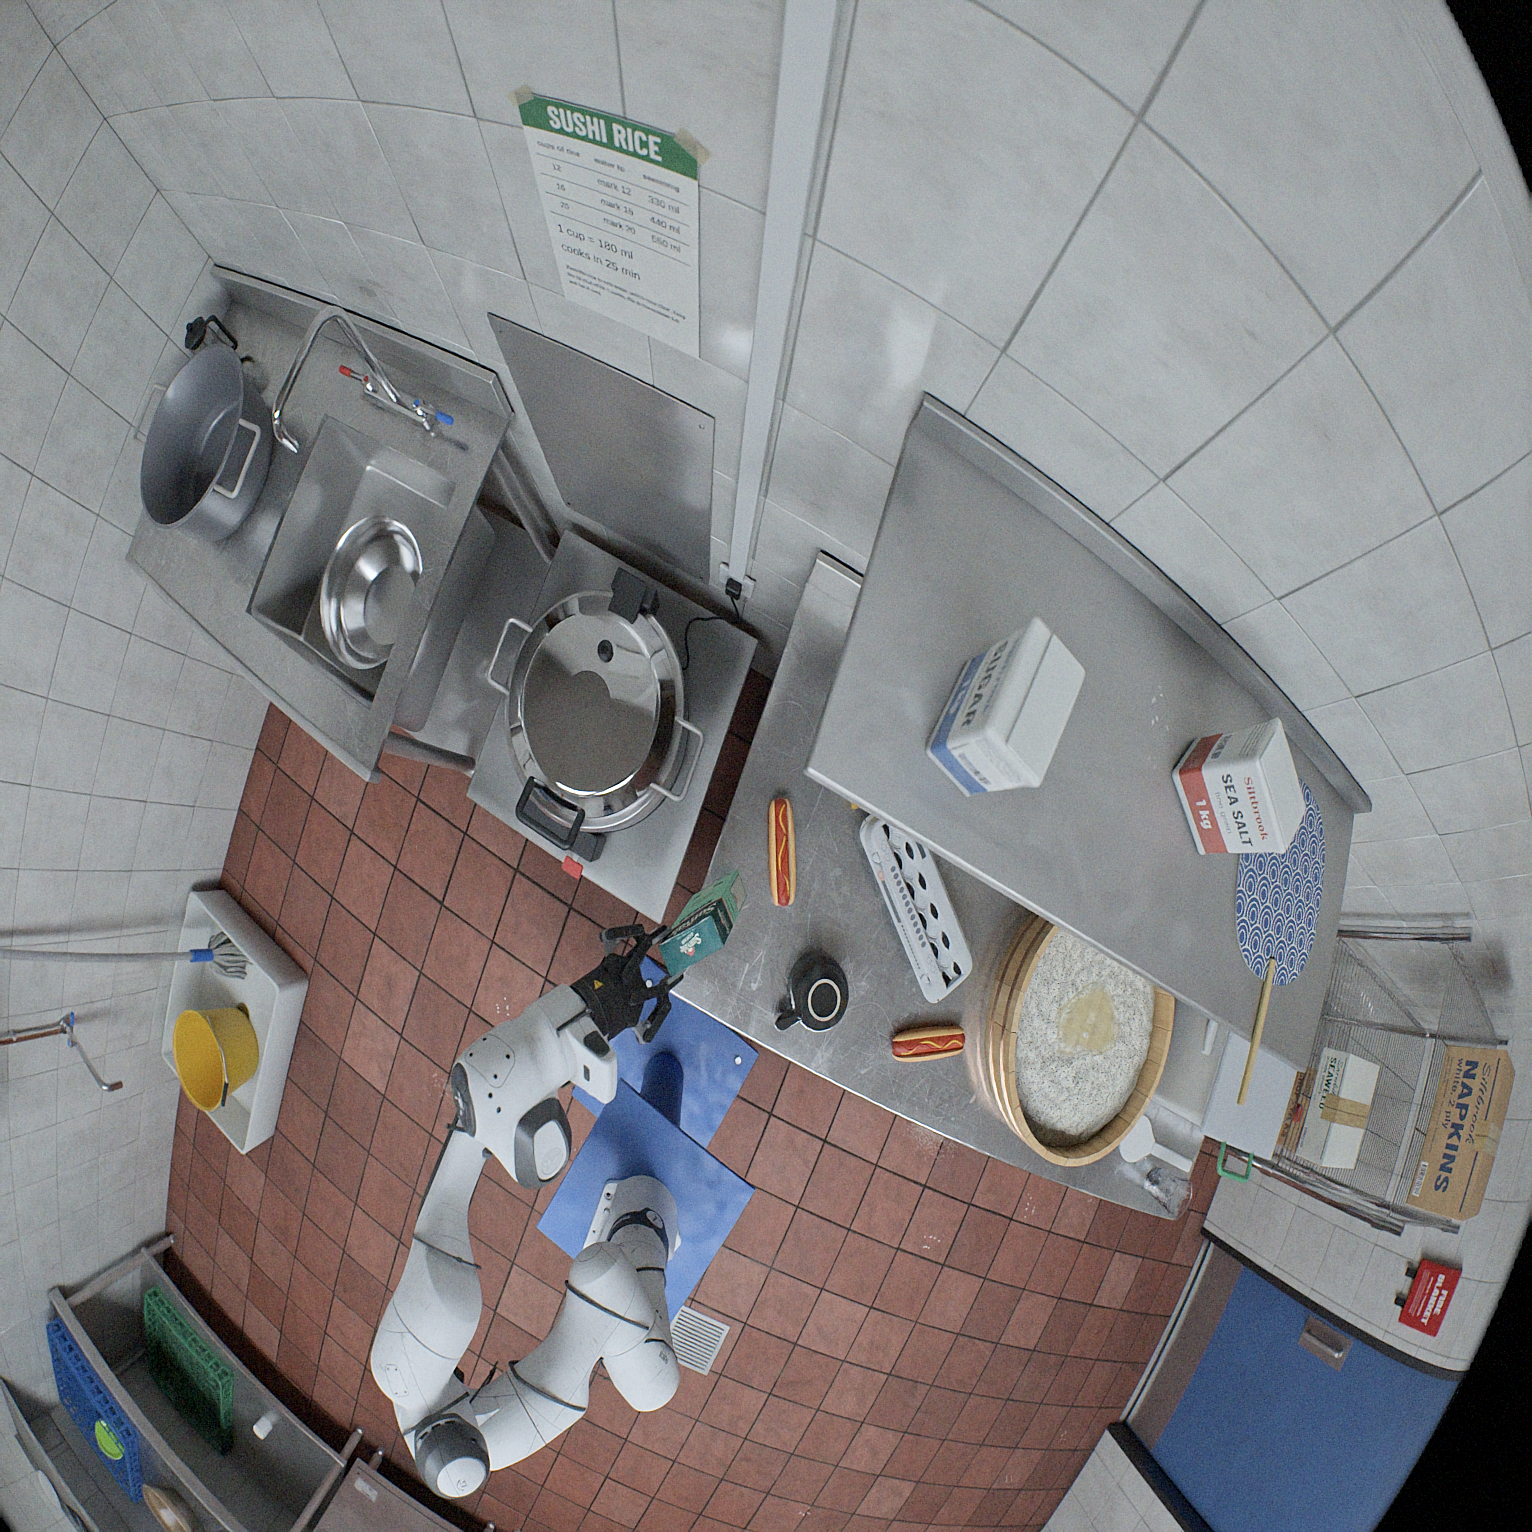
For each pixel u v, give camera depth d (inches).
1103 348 16.94
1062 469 22.89
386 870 77.20
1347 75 4.31
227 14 17.17
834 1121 72.93
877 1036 41.68
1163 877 23.08
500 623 71.02
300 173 29.02
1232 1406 42.74
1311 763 23.43
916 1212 71.06
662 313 28.67
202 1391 56.65
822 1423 67.02
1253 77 6.86
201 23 17.51
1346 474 12.20
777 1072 73.83
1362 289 7.84
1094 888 23.13
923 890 40.55
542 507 67.15
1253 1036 21.77
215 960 69.22
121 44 17.74
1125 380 17.29
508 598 71.34
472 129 22.47
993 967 42.04
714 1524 64.54
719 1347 69.10
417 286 36.87
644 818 58.69
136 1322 58.21
